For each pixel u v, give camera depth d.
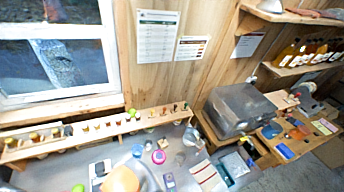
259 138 1.245
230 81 1.142
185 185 0.815
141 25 0.670
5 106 0.682
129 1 0.586
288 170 1.954
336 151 1.971
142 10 0.627
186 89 1.159
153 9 0.642
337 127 1.396
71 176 0.757
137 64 0.813
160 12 0.661
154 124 0.894
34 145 0.680
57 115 0.741
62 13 4.146
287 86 1.735
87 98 0.825
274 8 0.596
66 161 0.804
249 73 1.169
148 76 0.907
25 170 0.743
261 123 0.970
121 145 0.920
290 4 0.806
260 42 0.941
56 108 0.753
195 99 1.281
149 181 0.502
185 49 0.868
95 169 0.720
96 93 0.834
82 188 0.692
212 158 1.229
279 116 1.302
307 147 1.157
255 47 0.956
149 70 0.877
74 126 0.798
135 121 0.886
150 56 0.807
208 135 1.091
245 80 1.226
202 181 0.838
